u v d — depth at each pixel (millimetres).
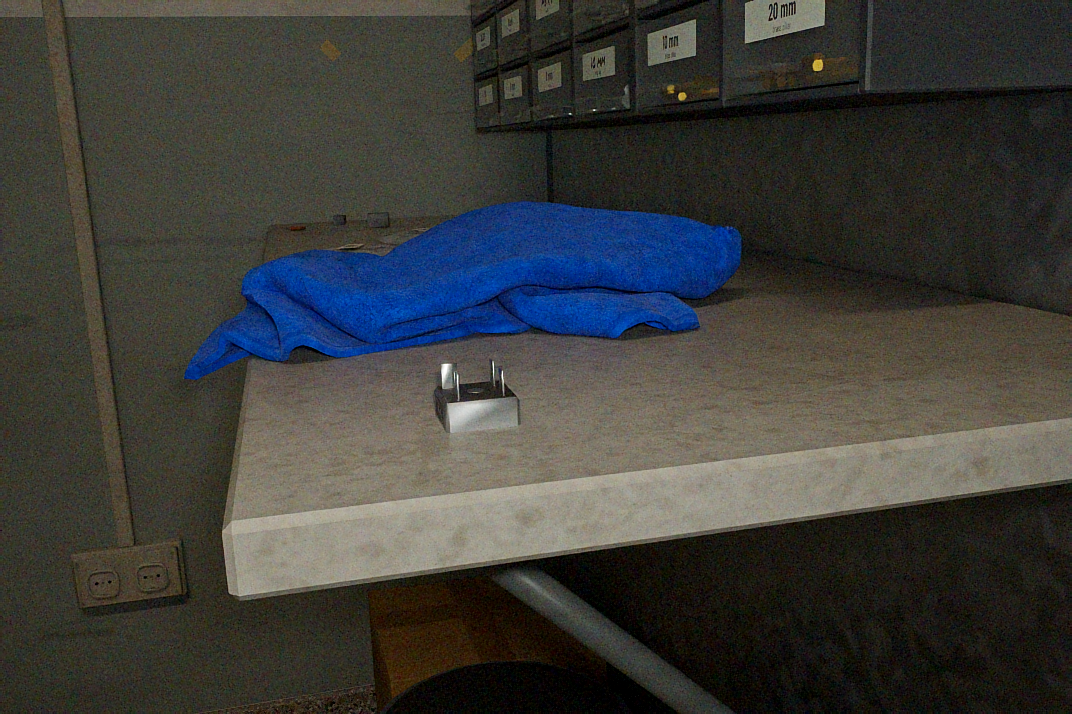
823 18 469
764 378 416
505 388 369
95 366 1444
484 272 511
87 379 1460
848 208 735
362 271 565
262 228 1479
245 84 1431
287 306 491
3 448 1450
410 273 569
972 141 597
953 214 620
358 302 488
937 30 445
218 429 1524
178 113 1416
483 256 553
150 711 1590
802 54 591
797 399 381
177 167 1431
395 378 440
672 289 570
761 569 933
